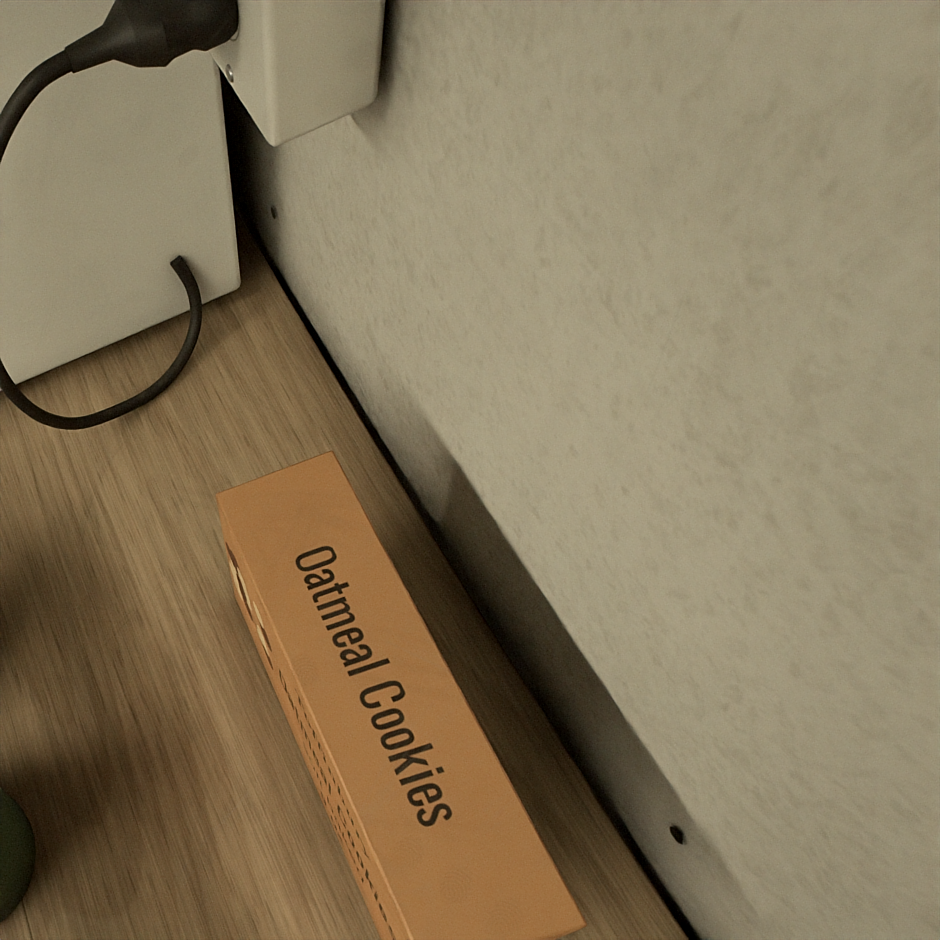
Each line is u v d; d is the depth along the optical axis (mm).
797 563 246
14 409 597
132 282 544
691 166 229
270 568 383
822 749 268
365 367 508
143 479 550
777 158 208
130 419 571
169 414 565
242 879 438
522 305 324
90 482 558
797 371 222
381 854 326
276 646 384
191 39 342
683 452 271
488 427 388
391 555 491
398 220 395
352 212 442
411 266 400
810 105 199
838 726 258
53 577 535
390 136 373
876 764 253
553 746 431
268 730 466
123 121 455
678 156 232
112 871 455
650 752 364
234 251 548
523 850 316
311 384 549
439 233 364
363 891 409
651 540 304
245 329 579
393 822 330
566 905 306
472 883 315
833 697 255
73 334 564
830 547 234
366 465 517
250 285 593
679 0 219
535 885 311
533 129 281
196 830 453
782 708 276
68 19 406
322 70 339
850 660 244
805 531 239
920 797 246
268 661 446
